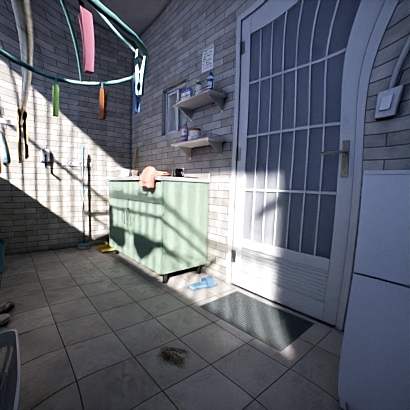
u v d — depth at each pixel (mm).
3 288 1694
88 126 2870
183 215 1954
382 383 720
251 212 1785
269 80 1603
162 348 1150
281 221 1600
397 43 1095
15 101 2380
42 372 961
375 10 1165
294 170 1511
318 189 1403
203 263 2160
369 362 732
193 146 2173
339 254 1319
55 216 2749
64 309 1453
